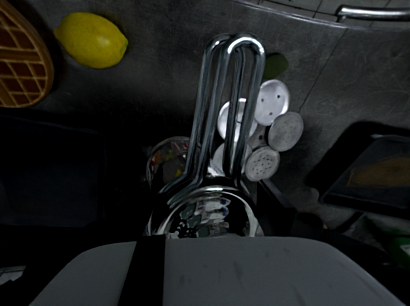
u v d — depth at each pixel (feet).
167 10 1.205
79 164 1.764
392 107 1.643
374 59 1.437
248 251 0.240
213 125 0.405
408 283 0.273
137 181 1.612
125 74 1.385
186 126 1.625
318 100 1.570
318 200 2.009
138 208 0.447
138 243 0.261
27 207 2.010
